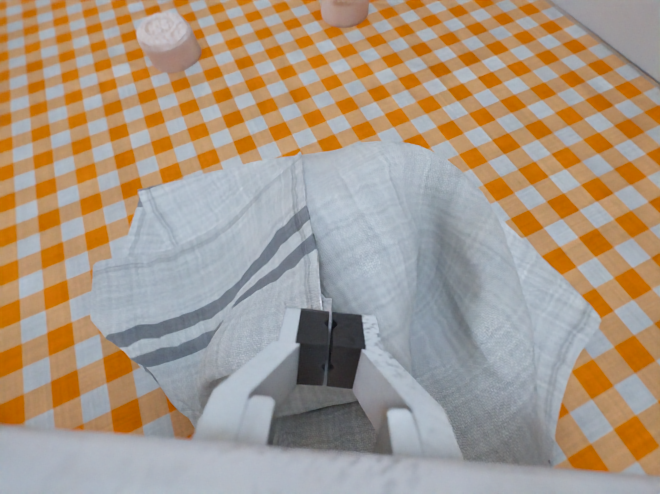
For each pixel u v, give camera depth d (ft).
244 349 0.353
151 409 0.521
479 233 0.419
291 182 0.489
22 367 0.556
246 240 0.557
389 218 0.409
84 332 0.577
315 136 0.743
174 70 0.847
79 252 0.644
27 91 0.847
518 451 0.330
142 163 0.731
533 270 0.556
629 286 0.571
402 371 0.225
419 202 0.480
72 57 0.897
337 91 0.800
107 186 0.709
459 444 0.338
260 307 0.401
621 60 0.805
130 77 0.853
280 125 0.762
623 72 0.788
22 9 1.004
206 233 0.633
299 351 0.248
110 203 0.690
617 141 0.703
